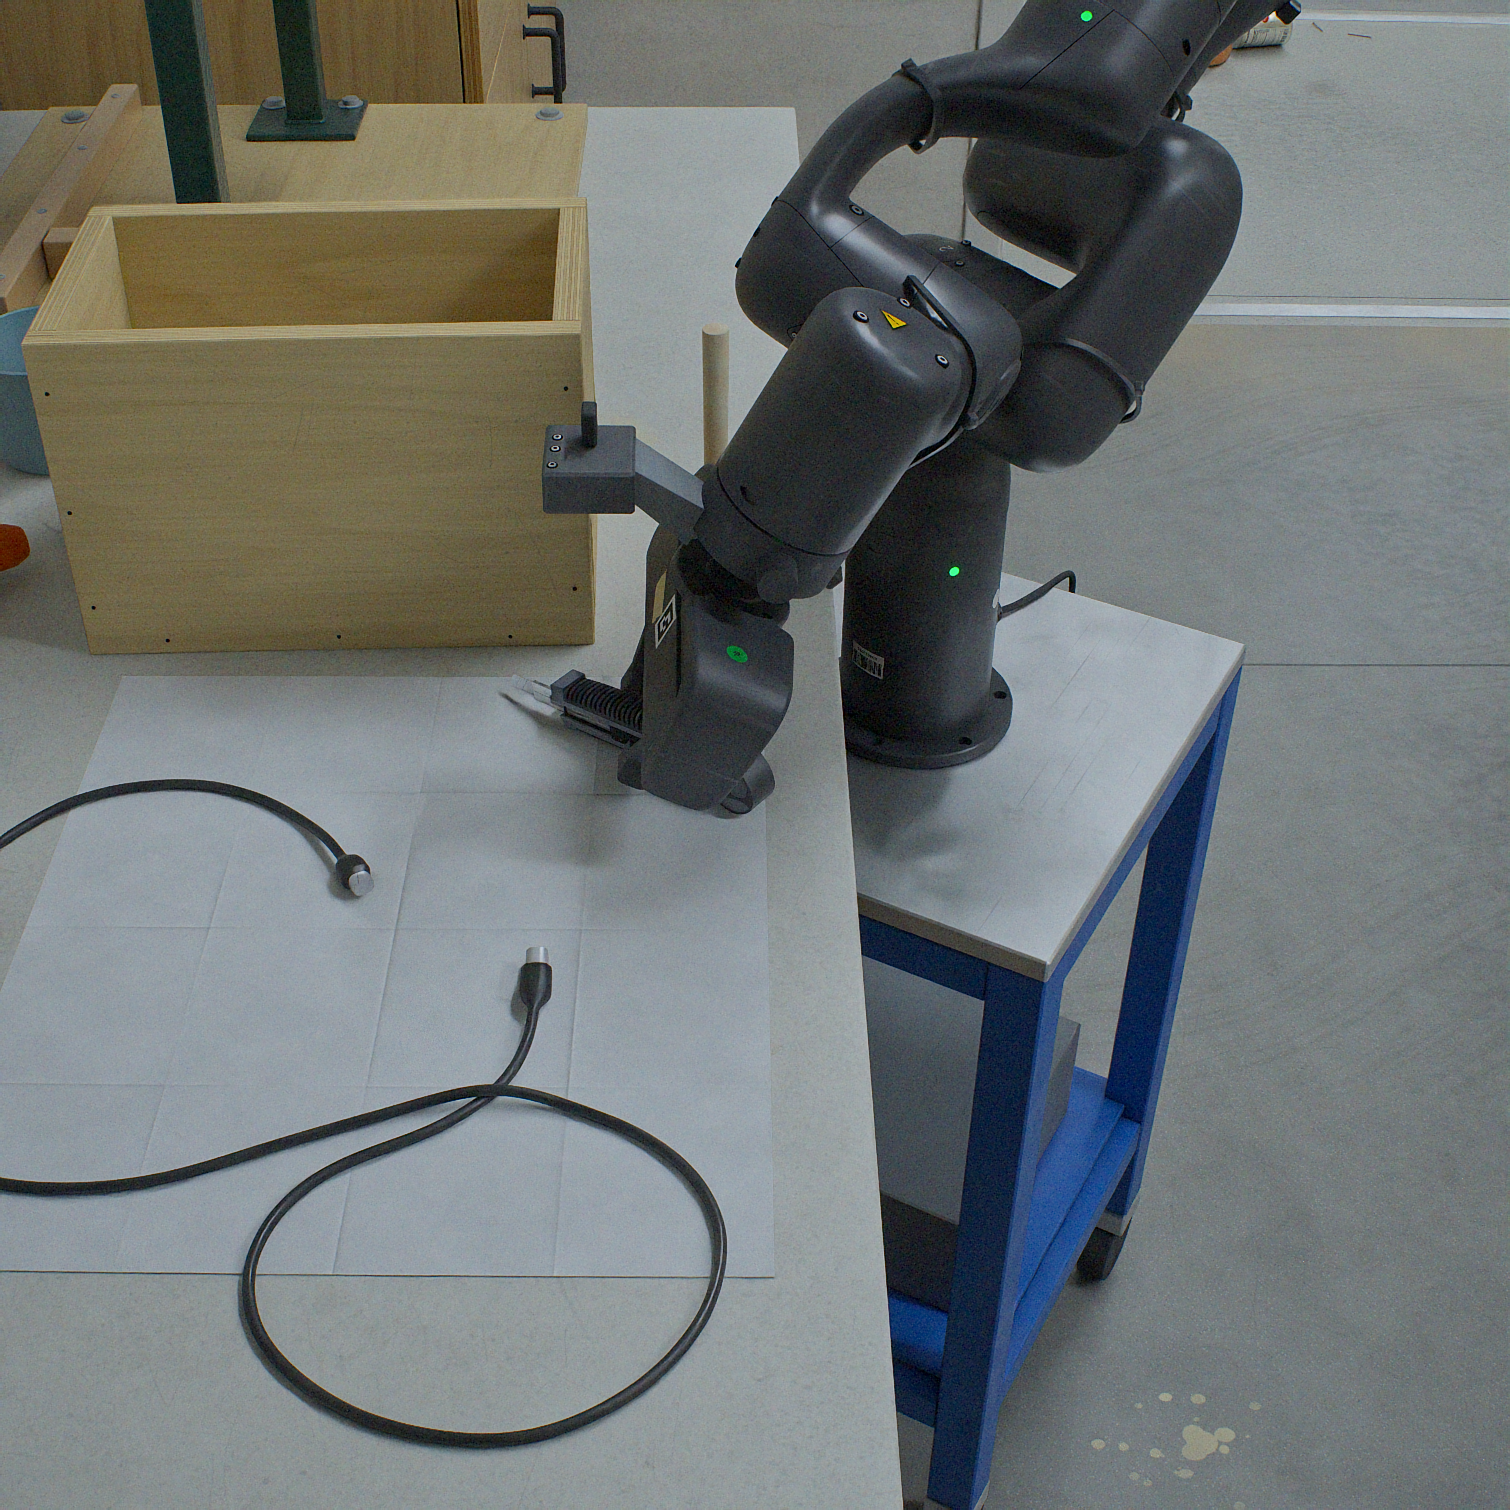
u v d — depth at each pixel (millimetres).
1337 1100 1922
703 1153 859
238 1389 767
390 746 1073
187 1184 843
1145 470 2827
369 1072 893
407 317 1187
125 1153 856
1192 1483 1605
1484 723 2382
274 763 1061
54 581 1194
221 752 1068
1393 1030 1994
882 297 918
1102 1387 1675
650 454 957
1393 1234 1798
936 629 1224
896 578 1206
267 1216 825
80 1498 730
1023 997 1160
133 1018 917
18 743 1074
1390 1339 1711
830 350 889
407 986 935
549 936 961
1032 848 1212
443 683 1116
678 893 985
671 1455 747
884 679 1253
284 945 955
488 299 1182
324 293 1175
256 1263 807
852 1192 844
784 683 944
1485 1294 1747
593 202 1620
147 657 1135
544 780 1052
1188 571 2629
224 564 1103
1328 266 3348
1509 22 4316
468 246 1162
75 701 1103
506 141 1672
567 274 1082
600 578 1199
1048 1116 1556
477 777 1053
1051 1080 1523
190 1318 792
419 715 1094
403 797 1040
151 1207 833
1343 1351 1702
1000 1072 1204
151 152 1653
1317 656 2485
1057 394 1063
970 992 1182
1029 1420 1650
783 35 2895
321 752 1068
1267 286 3286
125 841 1012
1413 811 2256
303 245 1157
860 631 1248
